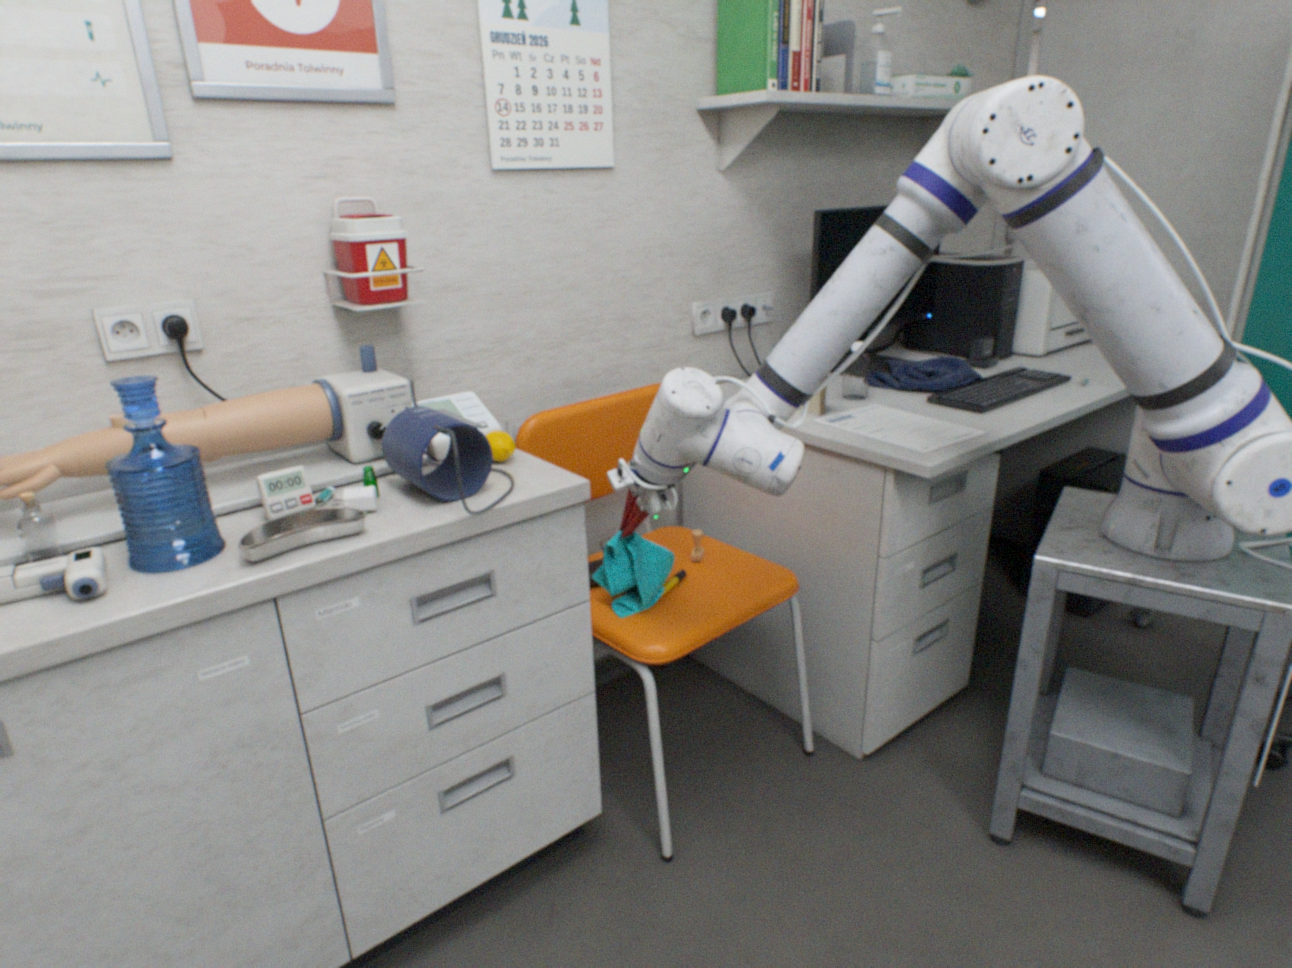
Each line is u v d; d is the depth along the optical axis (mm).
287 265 1429
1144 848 1464
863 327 1334
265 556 1070
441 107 1523
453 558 1228
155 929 1090
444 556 1217
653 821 1709
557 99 1654
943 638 1931
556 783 1495
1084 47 2547
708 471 2033
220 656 1047
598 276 1844
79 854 1003
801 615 1901
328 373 1523
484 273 1667
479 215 1627
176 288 1332
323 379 1360
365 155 1461
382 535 1143
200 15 1250
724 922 1473
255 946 1192
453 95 1531
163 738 1030
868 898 1513
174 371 1362
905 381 2015
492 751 1378
